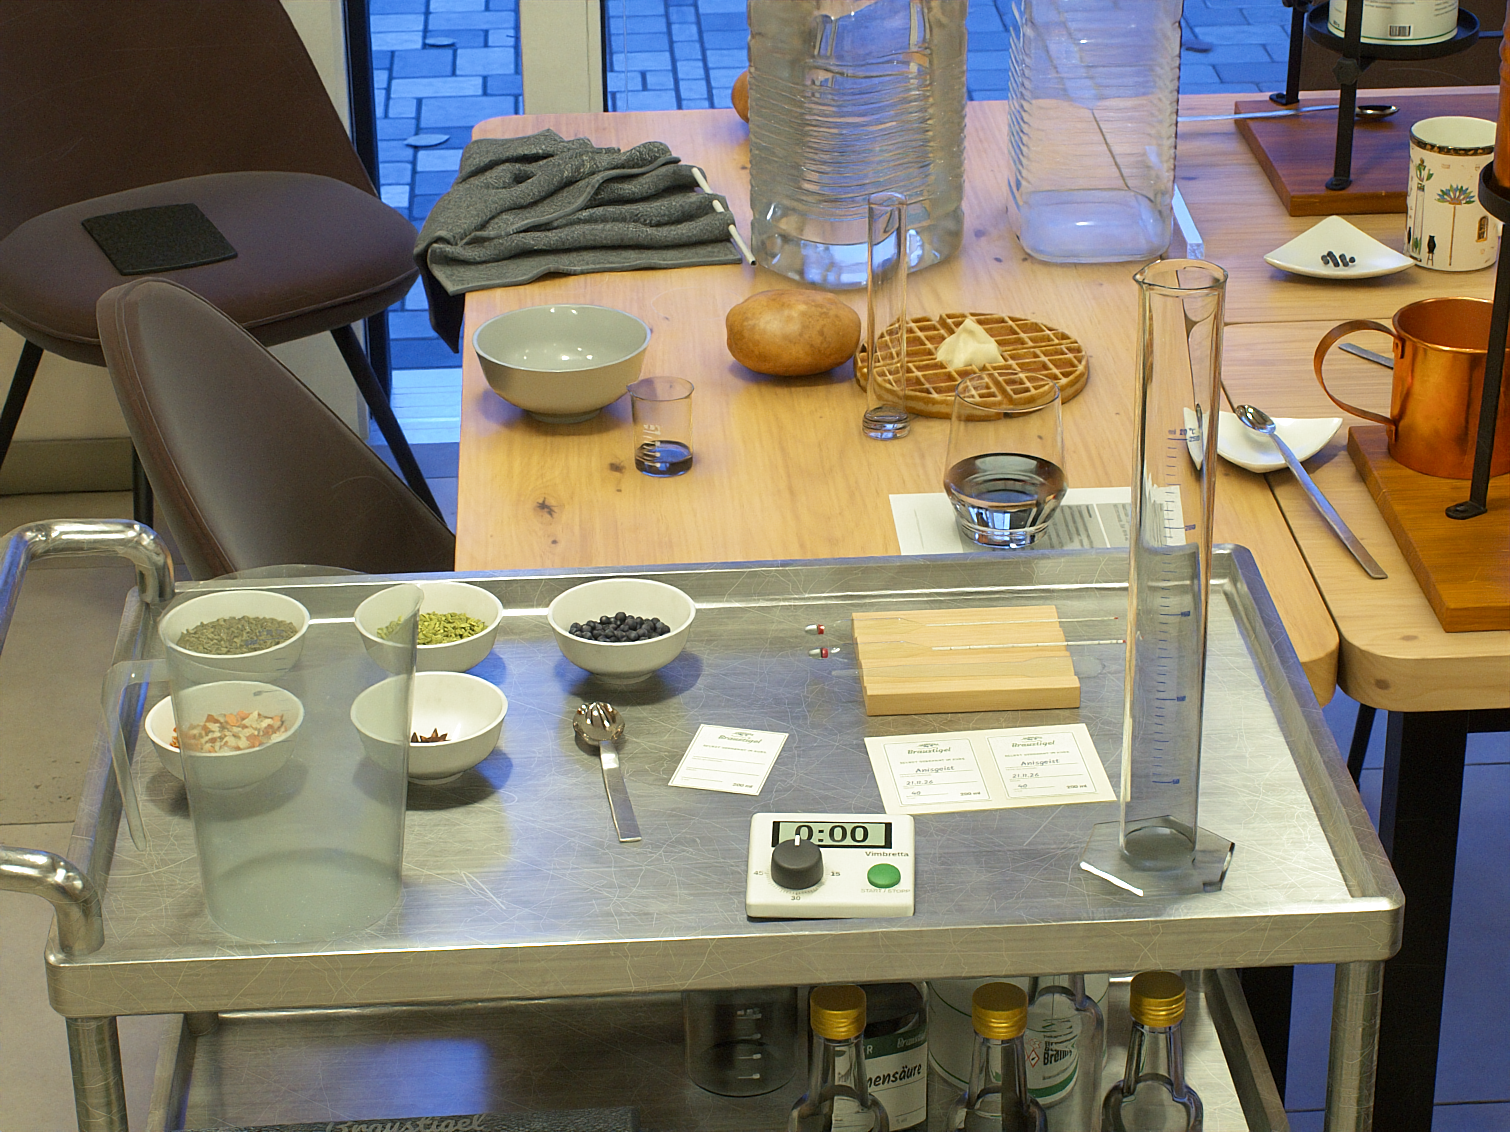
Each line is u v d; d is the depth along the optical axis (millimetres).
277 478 2628
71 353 3520
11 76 3732
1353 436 2429
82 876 1649
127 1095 3050
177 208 3722
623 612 1982
